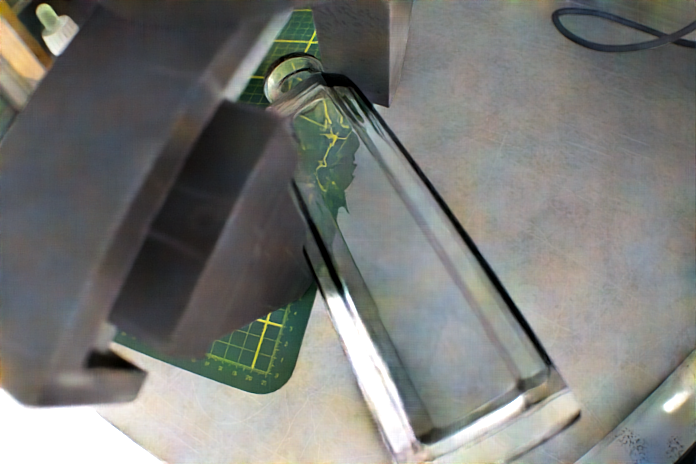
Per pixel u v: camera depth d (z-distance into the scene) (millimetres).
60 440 1068
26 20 2298
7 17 1101
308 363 245
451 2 376
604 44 332
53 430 1084
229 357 249
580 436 205
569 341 230
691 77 306
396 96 327
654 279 237
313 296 261
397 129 313
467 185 285
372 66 132
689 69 310
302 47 364
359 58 131
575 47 333
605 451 189
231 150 53
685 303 227
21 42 1190
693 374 197
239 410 237
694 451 175
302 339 251
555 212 267
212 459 225
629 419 197
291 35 374
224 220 50
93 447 1052
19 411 1120
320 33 126
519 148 293
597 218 261
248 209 54
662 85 305
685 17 308
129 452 1039
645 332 224
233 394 242
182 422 237
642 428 190
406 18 127
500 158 291
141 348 258
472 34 352
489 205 276
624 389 212
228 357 249
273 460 222
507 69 328
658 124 288
